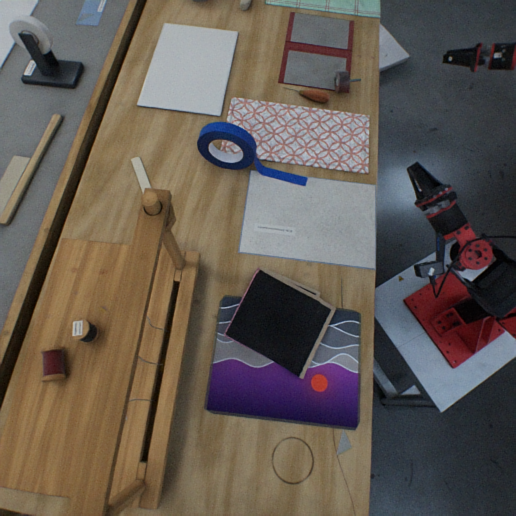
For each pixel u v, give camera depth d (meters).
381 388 1.453
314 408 0.684
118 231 0.800
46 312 0.686
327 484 0.642
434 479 1.441
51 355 0.626
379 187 1.907
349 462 0.655
